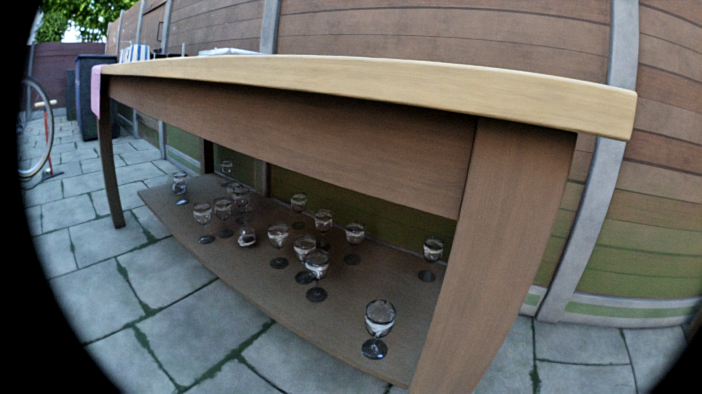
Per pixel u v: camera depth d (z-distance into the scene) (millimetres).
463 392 198
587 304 746
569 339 692
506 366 622
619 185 692
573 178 762
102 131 827
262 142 283
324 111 241
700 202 529
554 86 128
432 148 202
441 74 153
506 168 167
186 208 1015
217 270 704
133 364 349
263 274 743
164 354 455
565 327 757
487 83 143
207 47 1504
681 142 571
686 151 562
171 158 1914
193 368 460
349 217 1155
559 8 717
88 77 1774
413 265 907
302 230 1046
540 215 160
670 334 490
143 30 2116
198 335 583
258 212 1127
